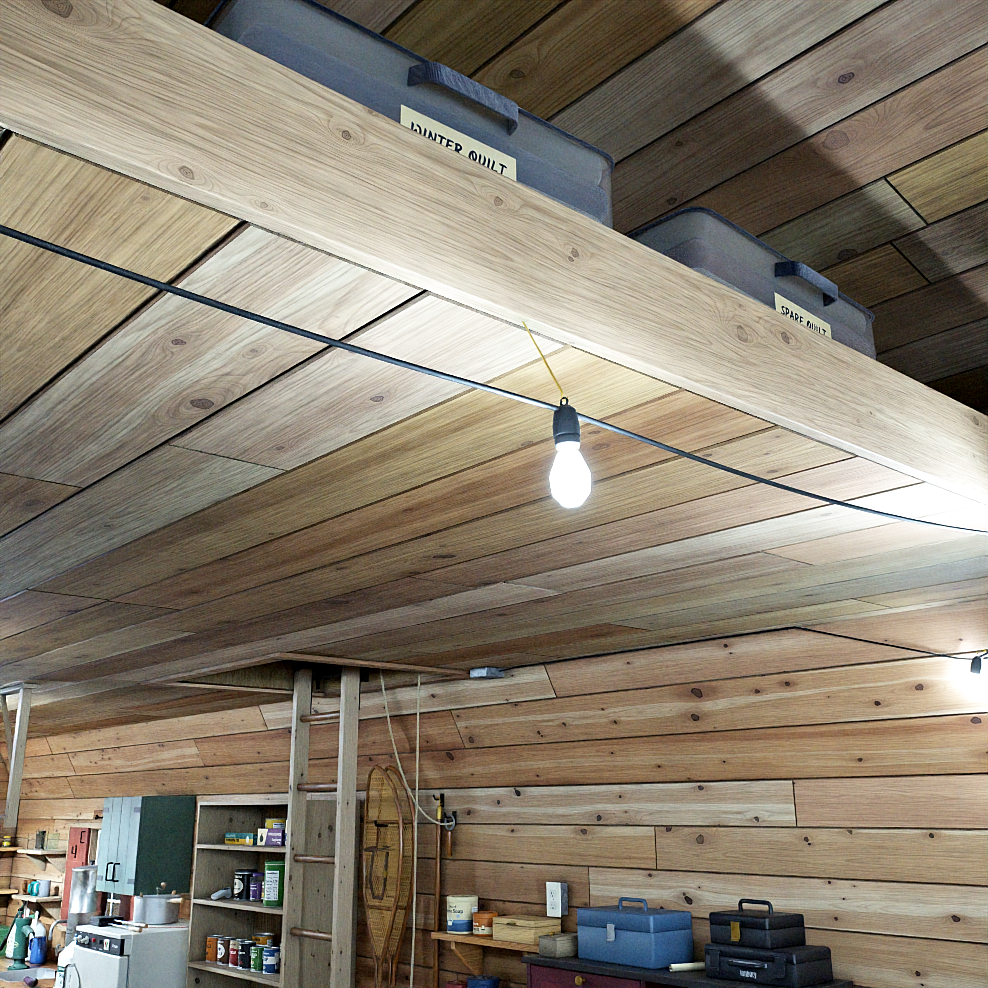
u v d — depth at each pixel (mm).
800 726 3113
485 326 1121
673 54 1681
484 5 1661
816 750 3098
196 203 894
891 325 2182
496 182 1120
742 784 3315
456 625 2957
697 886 3370
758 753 3244
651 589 2483
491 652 3478
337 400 1322
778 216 1959
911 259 1998
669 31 1644
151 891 5742
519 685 3891
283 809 5275
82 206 896
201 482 1650
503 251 1103
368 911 4428
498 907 4029
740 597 2592
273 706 5143
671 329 1271
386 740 4576
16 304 1068
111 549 2074
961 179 1803
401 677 4260
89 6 842
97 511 1806
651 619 2887
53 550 2077
